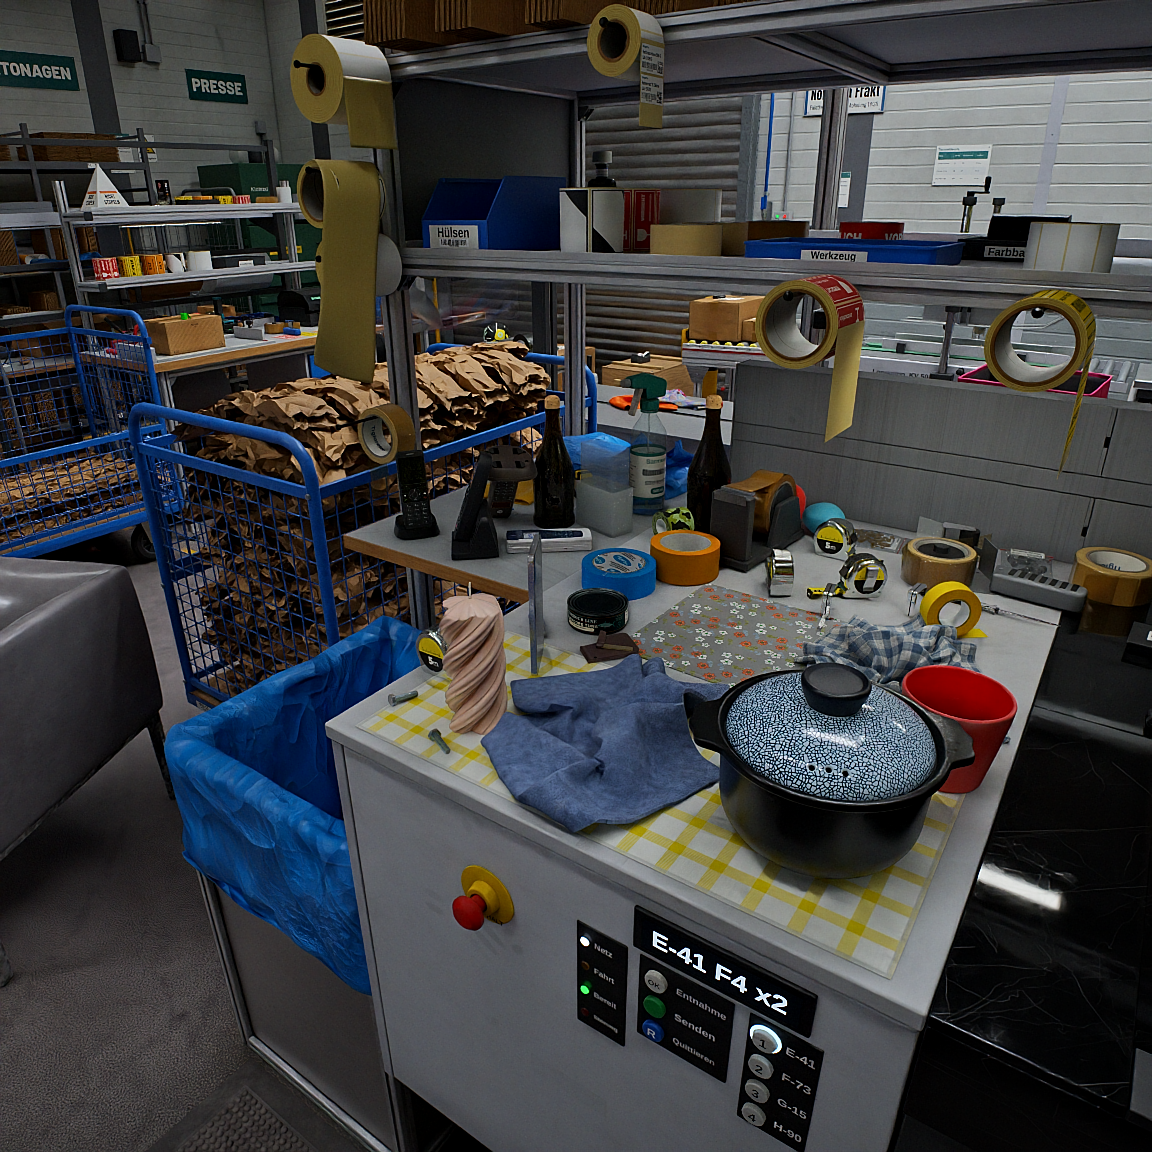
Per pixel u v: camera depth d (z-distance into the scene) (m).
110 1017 1.709
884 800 0.639
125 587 2.077
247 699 1.447
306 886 1.168
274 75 7.563
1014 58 1.315
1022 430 1.306
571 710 0.905
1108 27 1.086
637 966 0.772
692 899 0.699
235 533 2.191
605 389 3.594
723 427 2.980
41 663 1.816
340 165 1.316
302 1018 1.452
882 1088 0.647
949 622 1.115
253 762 1.462
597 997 0.823
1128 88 4.155
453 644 0.877
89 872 2.092
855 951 0.646
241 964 1.537
